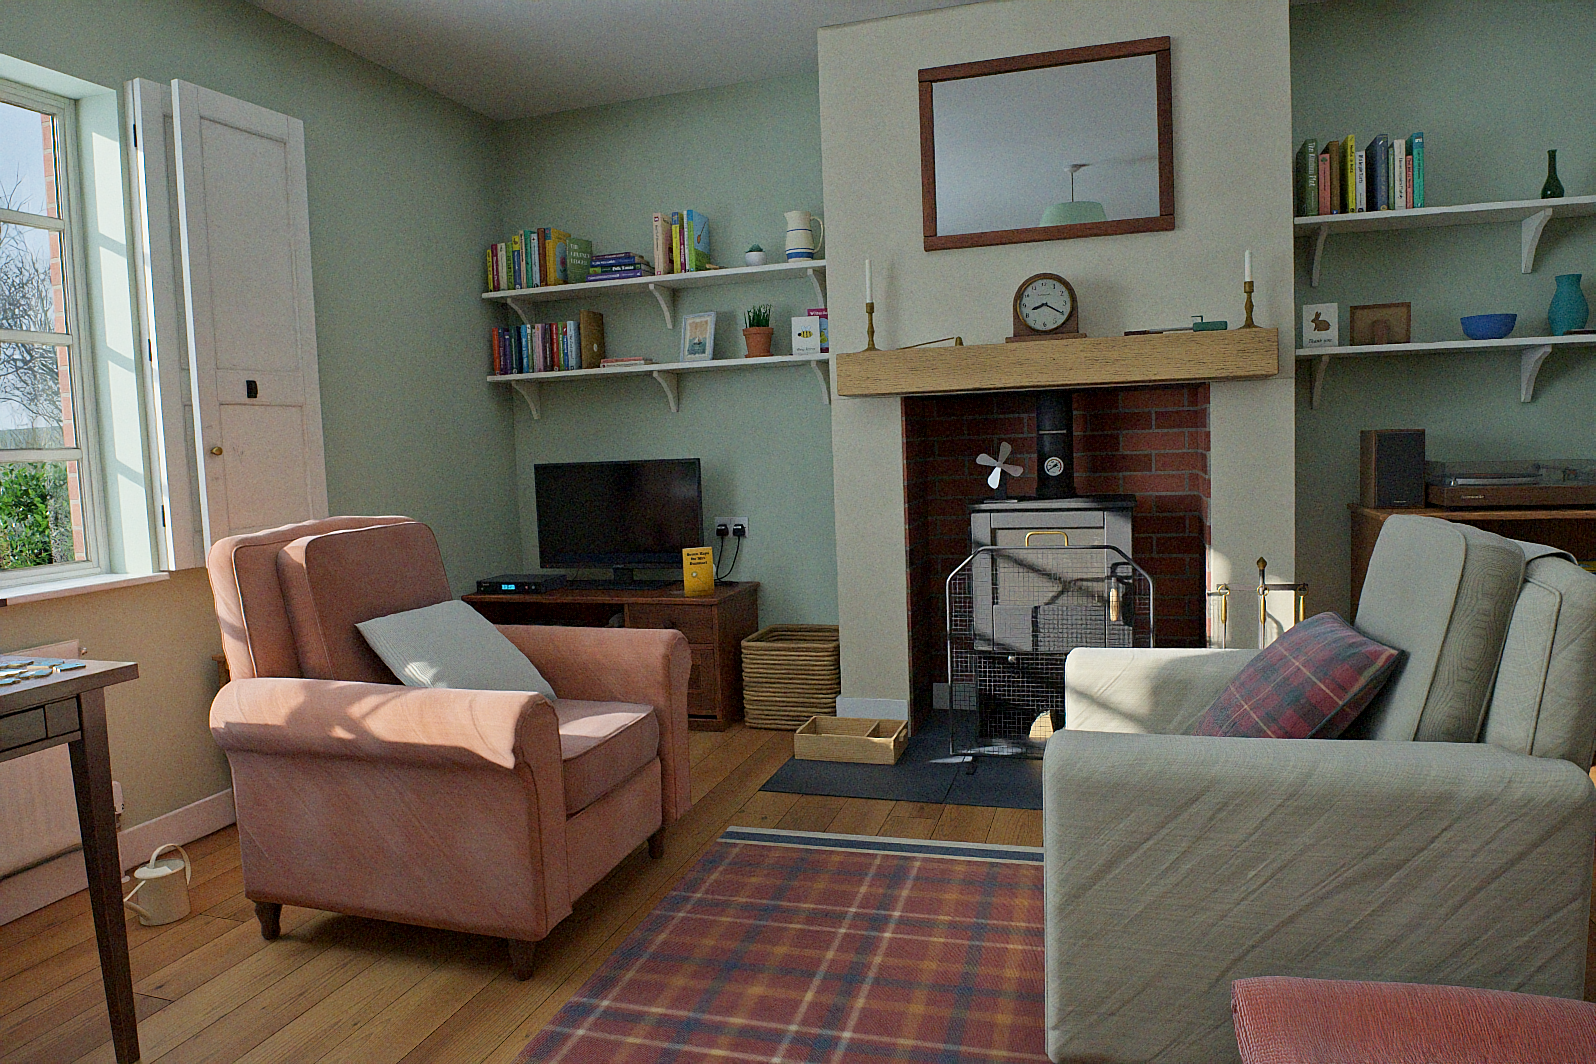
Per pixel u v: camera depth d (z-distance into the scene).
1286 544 3.136
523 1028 1.833
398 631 2.267
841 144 3.440
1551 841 1.262
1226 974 1.403
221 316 2.762
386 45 3.402
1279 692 1.630
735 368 4.007
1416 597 1.537
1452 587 1.431
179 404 2.707
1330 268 3.381
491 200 4.227
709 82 3.919
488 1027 1.838
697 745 3.568
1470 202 3.236
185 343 2.729
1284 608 3.154
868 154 3.415
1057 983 1.479
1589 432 3.193
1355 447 3.408
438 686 2.221
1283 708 1.595
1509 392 3.253
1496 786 1.281
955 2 3.262
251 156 2.850
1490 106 3.191
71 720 1.645
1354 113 3.314
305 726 2.003
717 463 4.112
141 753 2.658
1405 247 3.306
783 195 3.928
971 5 3.269
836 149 3.446
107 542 2.739
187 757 2.796
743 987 1.944
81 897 2.429
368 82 3.516
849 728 3.523
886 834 2.696
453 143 3.981
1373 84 3.288
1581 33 3.093
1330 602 3.476
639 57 3.631
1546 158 3.158
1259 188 3.066
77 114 2.642
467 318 4.067
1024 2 3.219
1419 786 1.307
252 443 2.860
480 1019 1.866
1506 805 1.274
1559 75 3.124
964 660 3.870
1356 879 1.335
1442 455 3.330
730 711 3.807
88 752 1.668
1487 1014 1.188
